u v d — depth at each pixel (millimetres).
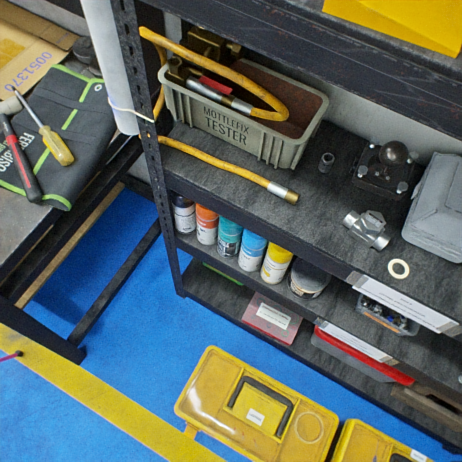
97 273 1733
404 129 885
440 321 798
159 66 1055
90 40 1123
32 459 1424
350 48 441
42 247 1029
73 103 1035
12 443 1442
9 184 931
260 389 1346
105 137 984
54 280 1709
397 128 892
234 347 1628
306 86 854
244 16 477
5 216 912
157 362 1588
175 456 1451
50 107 1027
